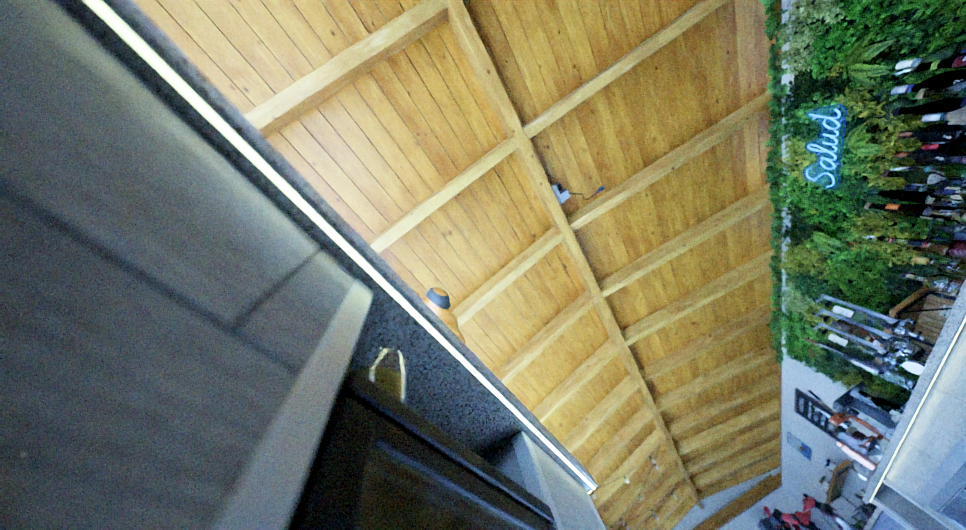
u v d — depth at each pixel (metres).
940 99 1.241
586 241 2.451
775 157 1.968
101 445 0.096
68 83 0.165
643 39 1.780
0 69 0.138
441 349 0.413
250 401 0.146
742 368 3.543
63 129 0.147
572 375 2.986
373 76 1.529
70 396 0.096
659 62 1.857
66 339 0.103
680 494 5.275
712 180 2.344
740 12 1.788
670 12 1.732
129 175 0.163
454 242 2.015
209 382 0.135
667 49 1.830
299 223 0.294
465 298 2.196
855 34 1.344
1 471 0.078
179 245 0.164
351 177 1.634
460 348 0.422
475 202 1.985
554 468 0.581
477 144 1.865
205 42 1.249
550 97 1.861
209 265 0.173
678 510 5.687
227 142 0.252
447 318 1.055
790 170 1.904
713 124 2.114
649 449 4.095
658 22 1.748
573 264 2.495
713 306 3.112
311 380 0.185
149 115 0.204
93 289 0.118
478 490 0.278
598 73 1.835
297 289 0.230
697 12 1.622
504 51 1.703
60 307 0.107
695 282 2.891
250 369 0.156
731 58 1.911
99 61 0.194
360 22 1.438
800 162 1.855
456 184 1.736
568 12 1.657
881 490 2.058
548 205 2.054
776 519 3.360
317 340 0.214
